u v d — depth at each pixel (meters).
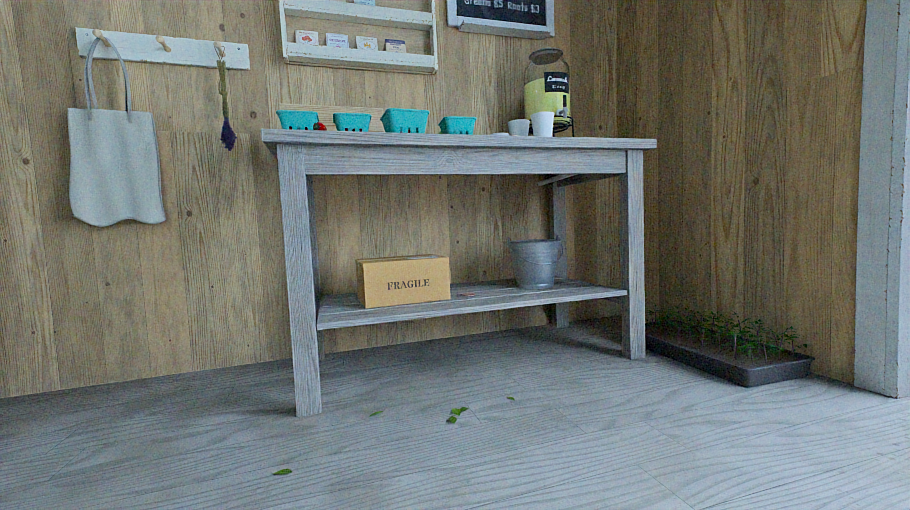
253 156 1.559
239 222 1.557
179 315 1.515
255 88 1.549
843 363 1.201
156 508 0.775
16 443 1.061
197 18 1.482
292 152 1.074
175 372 1.521
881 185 1.087
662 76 1.755
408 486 0.797
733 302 1.508
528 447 0.914
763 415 1.020
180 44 1.453
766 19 1.344
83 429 1.115
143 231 1.467
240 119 1.540
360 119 1.171
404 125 1.203
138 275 1.470
